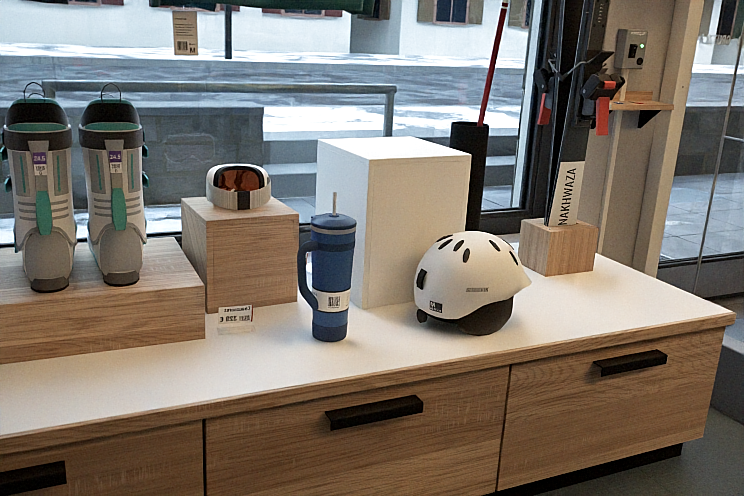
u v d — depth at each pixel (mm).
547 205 2054
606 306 1833
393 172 1667
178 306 1490
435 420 1541
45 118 1379
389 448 1510
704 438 2114
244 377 1379
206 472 1345
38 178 1378
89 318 1423
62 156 1406
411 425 1517
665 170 2445
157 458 1293
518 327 1676
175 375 1373
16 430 1170
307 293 1496
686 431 1918
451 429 1567
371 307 1744
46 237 1394
